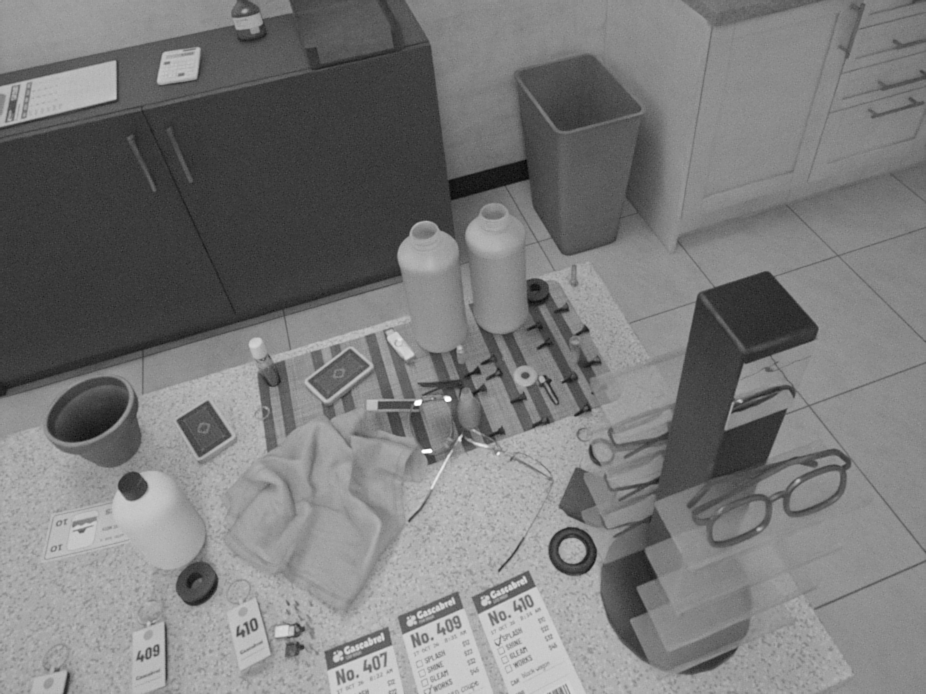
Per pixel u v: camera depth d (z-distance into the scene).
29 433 1.054
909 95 2.392
